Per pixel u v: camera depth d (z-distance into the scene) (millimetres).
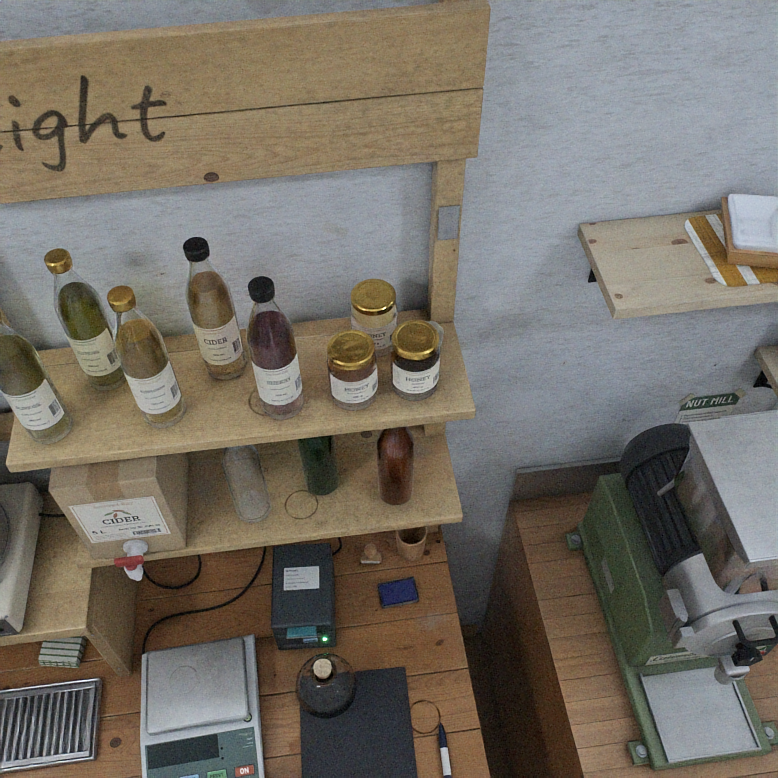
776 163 1215
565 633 1695
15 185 997
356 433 1583
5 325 1233
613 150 1158
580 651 1671
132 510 1317
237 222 1174
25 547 1478
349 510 1478
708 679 1584
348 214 1189
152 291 1258
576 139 1135
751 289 1160
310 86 943
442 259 1215
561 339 1476
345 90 953
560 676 1640
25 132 944
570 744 1598
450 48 928
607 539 1635
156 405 1159
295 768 1582
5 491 1531
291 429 1199
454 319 1397
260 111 960
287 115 969
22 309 1254
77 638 1732
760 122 1152
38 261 1184
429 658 1709
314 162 1026
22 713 1655
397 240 1240
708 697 1563
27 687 1670
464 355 1477
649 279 1177
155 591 1818
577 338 1479
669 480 1460
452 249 1201
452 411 1212
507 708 2255
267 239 1206
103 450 1183
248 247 1214
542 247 1290
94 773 1585
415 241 1246
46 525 1576
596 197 1223
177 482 1422
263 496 1500
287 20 887
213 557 1867
